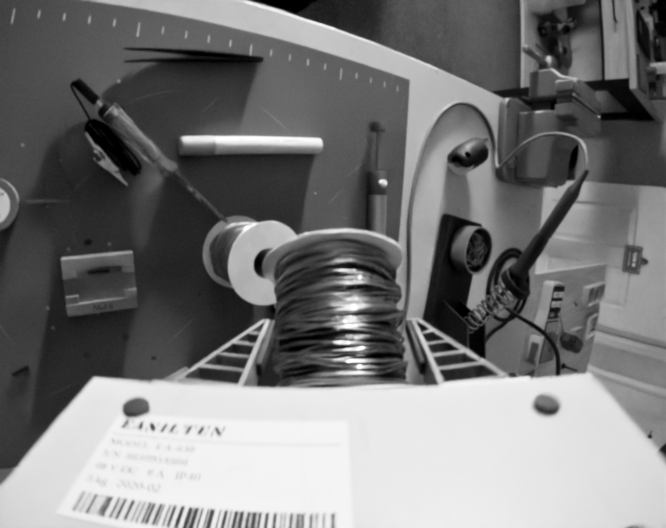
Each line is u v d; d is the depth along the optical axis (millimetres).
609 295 1874
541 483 57
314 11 1325
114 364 303
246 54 329
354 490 60
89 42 252
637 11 1282
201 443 69
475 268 526
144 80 283
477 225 539
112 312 298
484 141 509
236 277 293
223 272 320
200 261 337
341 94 394
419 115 465
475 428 72
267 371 393
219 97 322
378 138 416
